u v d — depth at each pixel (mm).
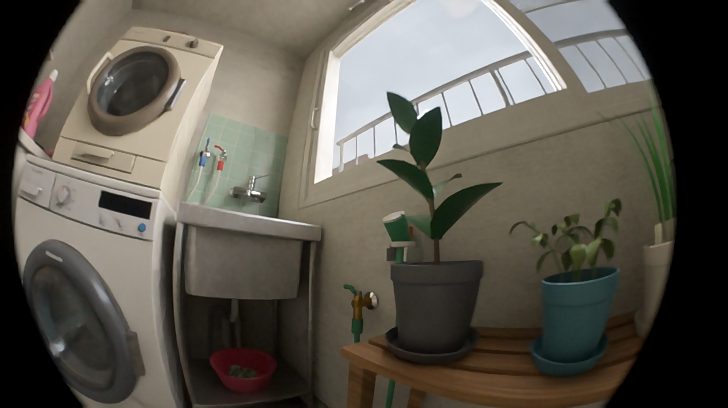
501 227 322
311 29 1192
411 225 491
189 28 840
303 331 761
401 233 422
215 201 945
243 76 1127
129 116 326
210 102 973
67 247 147
